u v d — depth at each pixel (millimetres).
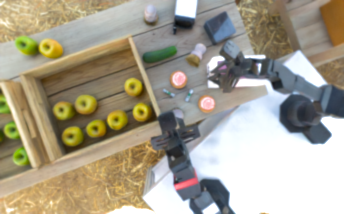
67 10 1550
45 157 800
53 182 1527
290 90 614
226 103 919
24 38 790
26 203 1511
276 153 1105
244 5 1656
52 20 1540
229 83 662
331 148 1699
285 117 1102
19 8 1524
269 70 590
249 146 1095
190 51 909
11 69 851
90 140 860
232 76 672
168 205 1058
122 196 1565
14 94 753
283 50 1677
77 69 860
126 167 1569
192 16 829
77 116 858
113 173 1561
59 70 832
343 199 1699
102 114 865
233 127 1089
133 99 876
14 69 852
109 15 884
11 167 835
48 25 1538
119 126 808
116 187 1562
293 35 1484
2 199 1501
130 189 1570
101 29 881
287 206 1664
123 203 1564
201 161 1074
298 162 1115
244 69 624
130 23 891
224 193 1072
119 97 871
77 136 796
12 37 1517
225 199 1072
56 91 852
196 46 879
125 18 889
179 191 554
